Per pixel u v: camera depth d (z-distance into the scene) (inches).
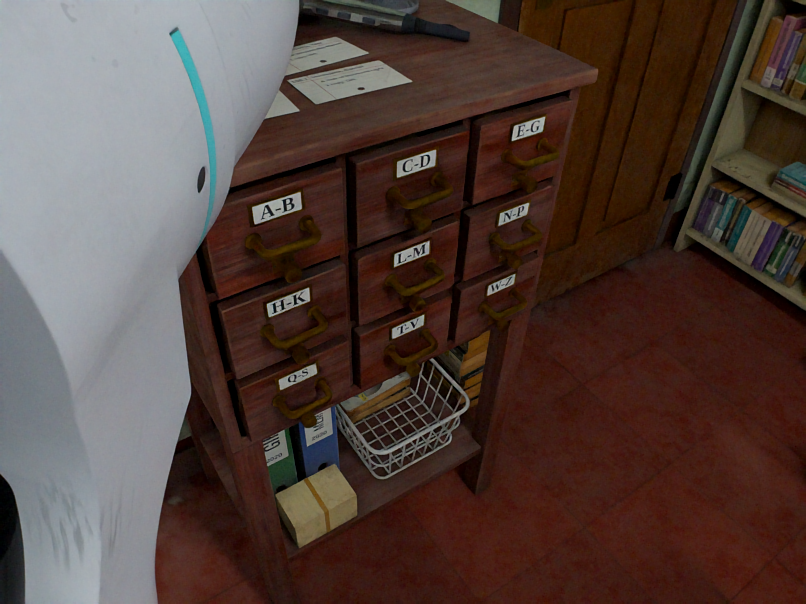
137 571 4.68
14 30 2.67
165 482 4.97
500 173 30.85
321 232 26.46
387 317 33.14
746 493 56.38
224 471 48.83
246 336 27.49
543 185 34.01
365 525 53.40
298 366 30.68
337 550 51.63
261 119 6.10
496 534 53.09
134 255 3.45
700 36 62.17
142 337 3.90
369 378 34.72
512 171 31.29
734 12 62.44
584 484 56.93
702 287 78.42
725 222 76.84
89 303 3.05
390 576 50.11
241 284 25.61
